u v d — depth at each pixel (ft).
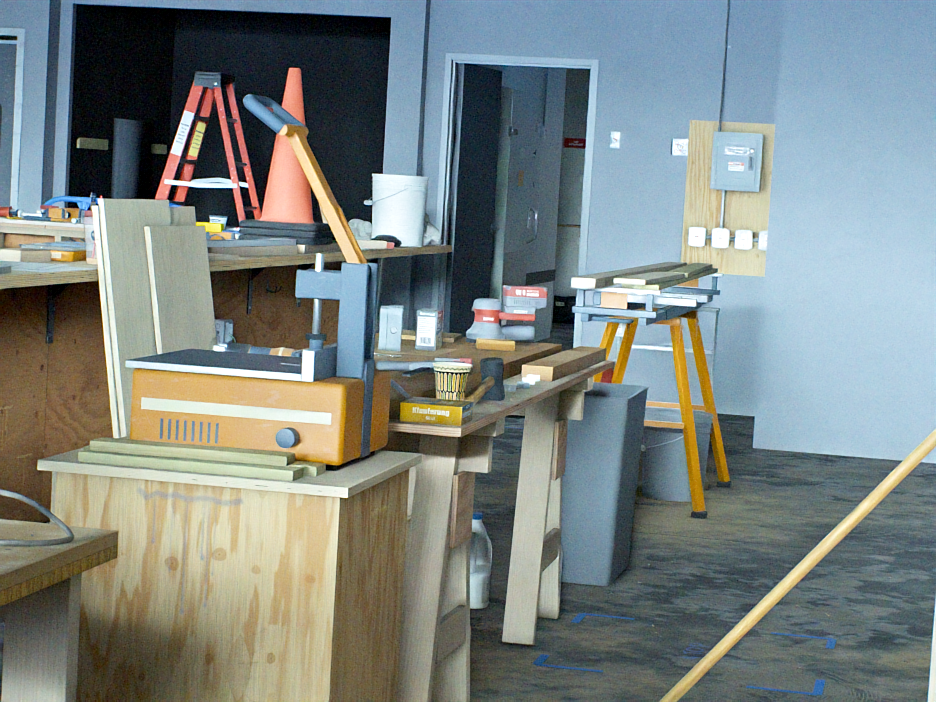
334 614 12.884
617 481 23.192
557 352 21.538
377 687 14.049
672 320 29.230
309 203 31.367
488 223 47.722
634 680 18.912
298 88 31.266
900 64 36.211
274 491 12.896
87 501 13.158
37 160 46.129
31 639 9.166
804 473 34.073
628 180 44.015
